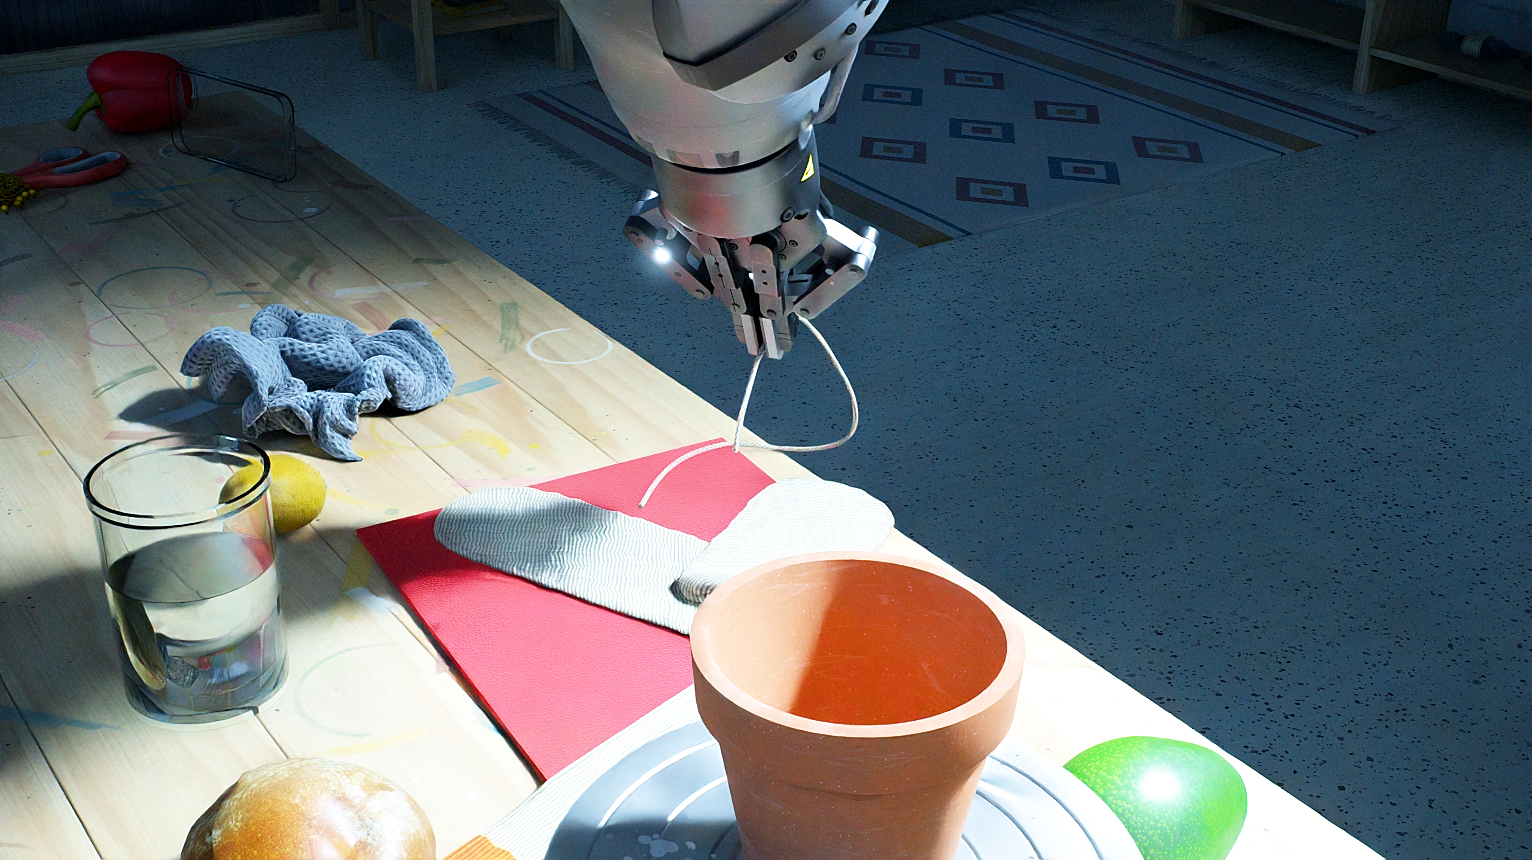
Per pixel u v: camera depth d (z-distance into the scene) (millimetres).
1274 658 2263
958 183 3811
